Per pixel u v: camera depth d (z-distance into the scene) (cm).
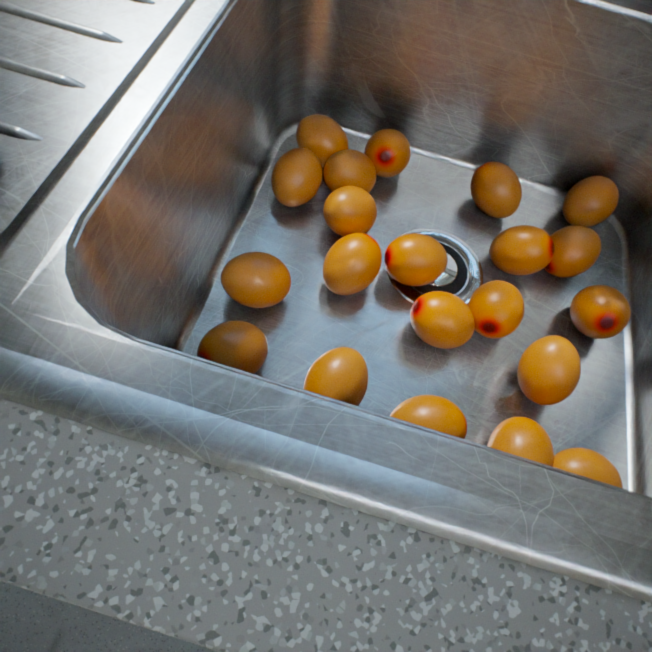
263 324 41.5
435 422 34.6
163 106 28.2
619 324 41.0
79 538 17.6
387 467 19.8
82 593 16.8
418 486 19.5
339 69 48.8
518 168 52.3
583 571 18.8
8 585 92.6
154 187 29.5
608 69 42.7
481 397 40.8
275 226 46.5
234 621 17.0
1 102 27.4
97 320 21.4
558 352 37.7
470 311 40.6
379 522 19.1
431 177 52.0
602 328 41.2
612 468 35.0
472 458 20.4
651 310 44.0
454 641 17.5
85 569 17.2
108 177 25.1
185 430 19.4
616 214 52.0
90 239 24.6
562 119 47.1
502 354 43.0
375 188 50.3
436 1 42.0
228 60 35.0
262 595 17.4
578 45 41.8
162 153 29.4
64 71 29.1
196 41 30.9
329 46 47.1
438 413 34.9
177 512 18.4
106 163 25.4
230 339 35.4
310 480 19.1
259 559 18.0
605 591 18.9
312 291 43.6
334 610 17.5
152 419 19.5
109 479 18.6
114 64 29.9
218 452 19.2
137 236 29.1
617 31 40.3
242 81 38.6
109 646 90.2
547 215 51.5
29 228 23.1
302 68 48.4
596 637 18.1
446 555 18.8
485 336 41.7
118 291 28.4
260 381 20.9
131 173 26.7
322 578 17.9
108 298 27.2
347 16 44.7
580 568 18.8
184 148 32.0
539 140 49.3
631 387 42.8
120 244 27.5
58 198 24.1
